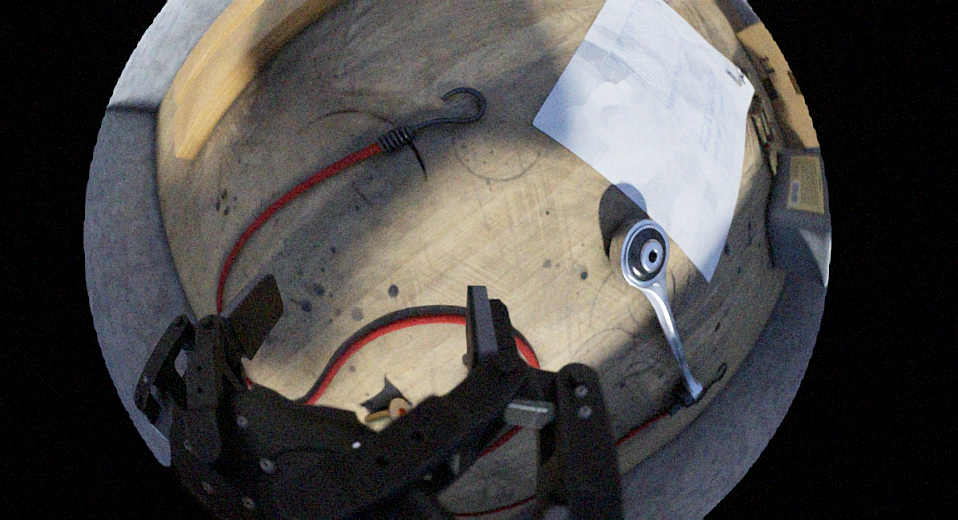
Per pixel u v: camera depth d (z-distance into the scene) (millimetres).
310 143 201
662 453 211
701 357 204
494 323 88
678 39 165
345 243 208
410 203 203
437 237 204
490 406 53
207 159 208
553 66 185
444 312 210
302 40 190
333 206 206
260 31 153
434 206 202
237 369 68
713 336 201
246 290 87
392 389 221
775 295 186
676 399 194
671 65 172
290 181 206
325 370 223
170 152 212
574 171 194
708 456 121
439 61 190
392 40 189
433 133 197
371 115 197
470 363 78
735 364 203
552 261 202
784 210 128
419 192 202
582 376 57
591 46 179
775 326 161
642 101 182
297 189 198
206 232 217
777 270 182
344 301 214
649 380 210
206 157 208
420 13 184
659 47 171
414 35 187
